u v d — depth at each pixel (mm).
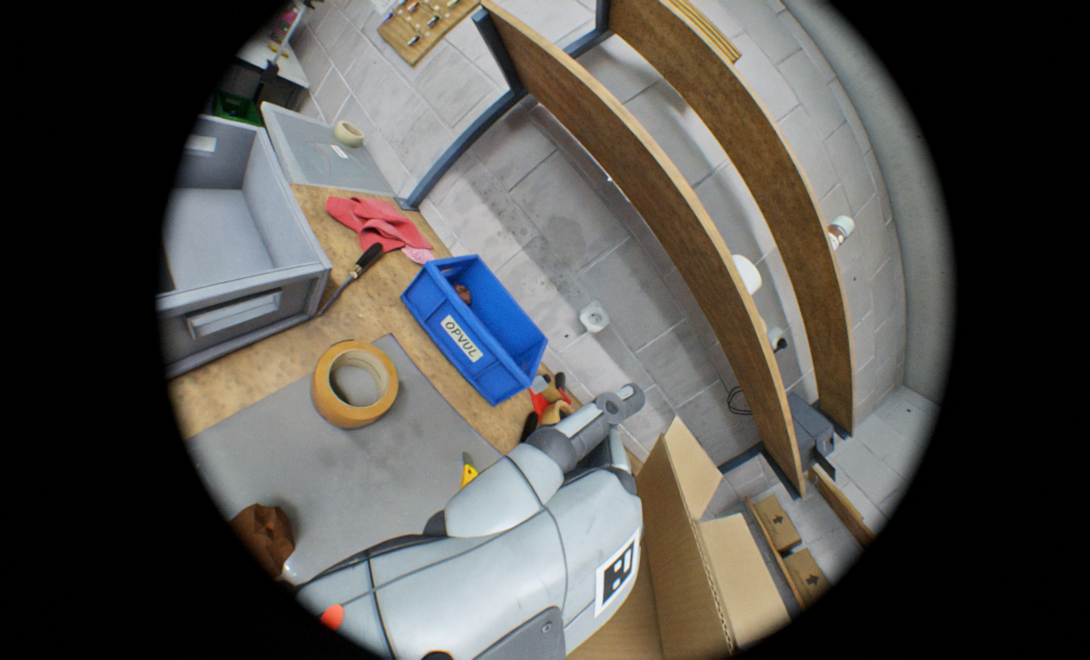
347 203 338
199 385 72
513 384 396
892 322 471
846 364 366
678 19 239
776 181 348
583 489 55
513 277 663
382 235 412
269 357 145
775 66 366
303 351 185
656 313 633
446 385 359
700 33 238
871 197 395
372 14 443
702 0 337
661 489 194
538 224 614
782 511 561
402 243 452
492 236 640
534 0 412
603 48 447
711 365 650
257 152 142
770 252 531
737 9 322
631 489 59
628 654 78
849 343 337
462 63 500
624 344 674
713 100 345
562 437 73
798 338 578
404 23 443
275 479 93
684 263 455
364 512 138
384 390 226
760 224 517
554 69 268
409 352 336
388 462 197
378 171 604
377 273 367
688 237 346
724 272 298
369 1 416
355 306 289
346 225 348
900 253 402
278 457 106
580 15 418
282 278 129
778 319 576
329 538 97
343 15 435
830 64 296
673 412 715
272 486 87
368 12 435
